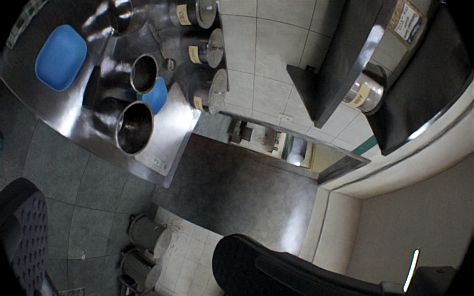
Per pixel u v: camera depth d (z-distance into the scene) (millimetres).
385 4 98
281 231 1690
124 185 1365
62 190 628
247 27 516
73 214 727
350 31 256
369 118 495
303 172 1938
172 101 538
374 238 1242
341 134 867
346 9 263
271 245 1647
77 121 216
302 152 4464
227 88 869
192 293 1523
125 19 232
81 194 824
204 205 1854
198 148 2090
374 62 389
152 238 1389
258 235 1699
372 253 1150
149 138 338
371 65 319
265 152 5271
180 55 507
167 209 1860
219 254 65
